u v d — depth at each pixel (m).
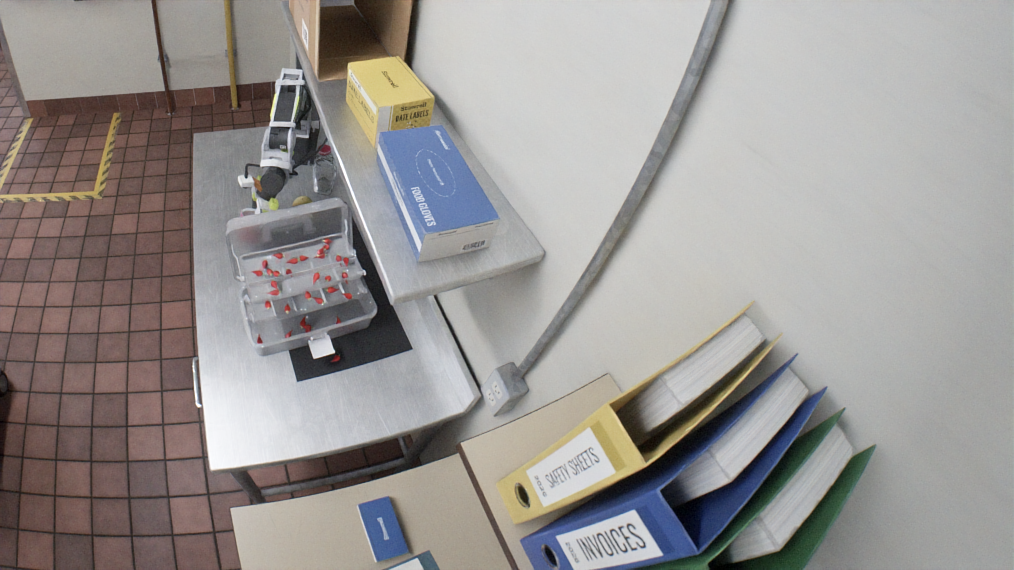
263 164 1.146
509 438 0.415
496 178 0.792
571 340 0.570
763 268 0.298
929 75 0.164
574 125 0.588
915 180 0.168
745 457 0.171
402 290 0.584
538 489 0.288
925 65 0.167
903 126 0.183
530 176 0.691
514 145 0.734
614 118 0.514
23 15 2.699
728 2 0.353
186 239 2.245
